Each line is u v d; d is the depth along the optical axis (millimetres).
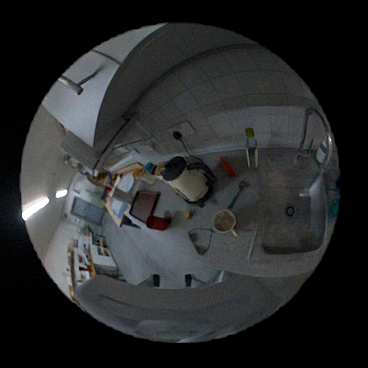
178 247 438
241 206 362
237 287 52
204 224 426
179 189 409
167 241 491
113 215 1155
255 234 271
